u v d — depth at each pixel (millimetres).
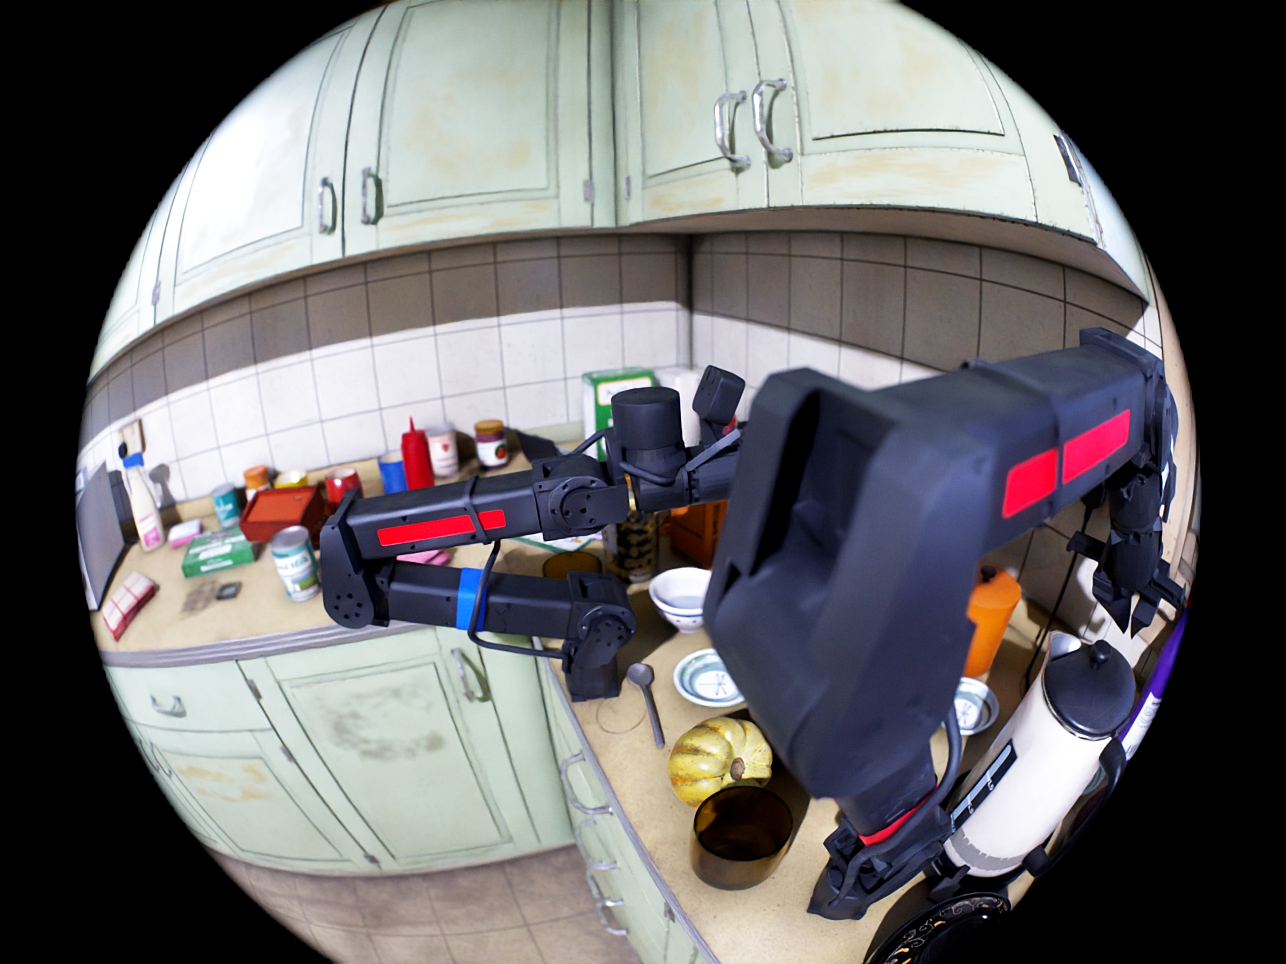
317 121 633
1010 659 592
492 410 1312
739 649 176
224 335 955
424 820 956
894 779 193
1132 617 254
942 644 130
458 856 1040
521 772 993
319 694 761
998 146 260
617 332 1359
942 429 119
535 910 1037
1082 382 149
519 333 1265
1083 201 199
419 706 845
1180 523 327
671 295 1373
